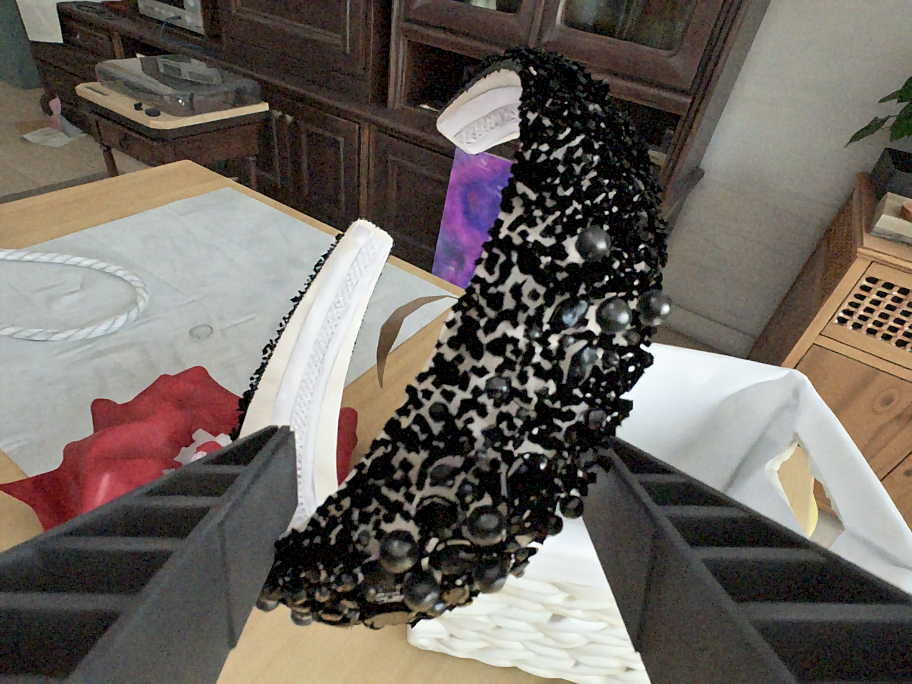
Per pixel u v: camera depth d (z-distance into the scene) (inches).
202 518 3.03
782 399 12.58
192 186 28.60
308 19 66.98
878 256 39.52
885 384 43.84
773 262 66.66
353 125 68.04
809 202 61.54
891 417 44.79
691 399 12.95
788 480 17.64
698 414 13.05
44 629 2.19
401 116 65.74
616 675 11.22
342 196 74.92
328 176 74.77
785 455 12.70
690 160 56.02
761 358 61.01
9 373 16.62
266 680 11.11
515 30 54.50
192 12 79.89
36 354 17.41
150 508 3.01
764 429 12.91
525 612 10.24
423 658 11.86
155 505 3.00
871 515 9.84
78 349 17.80
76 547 2.58
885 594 2.47
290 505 4.16
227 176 88.80
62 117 105.86
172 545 2.62
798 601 2.77
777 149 60.81
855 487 10.30
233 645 3.08
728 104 61.34
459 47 58.62
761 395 12.85
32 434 15.00
